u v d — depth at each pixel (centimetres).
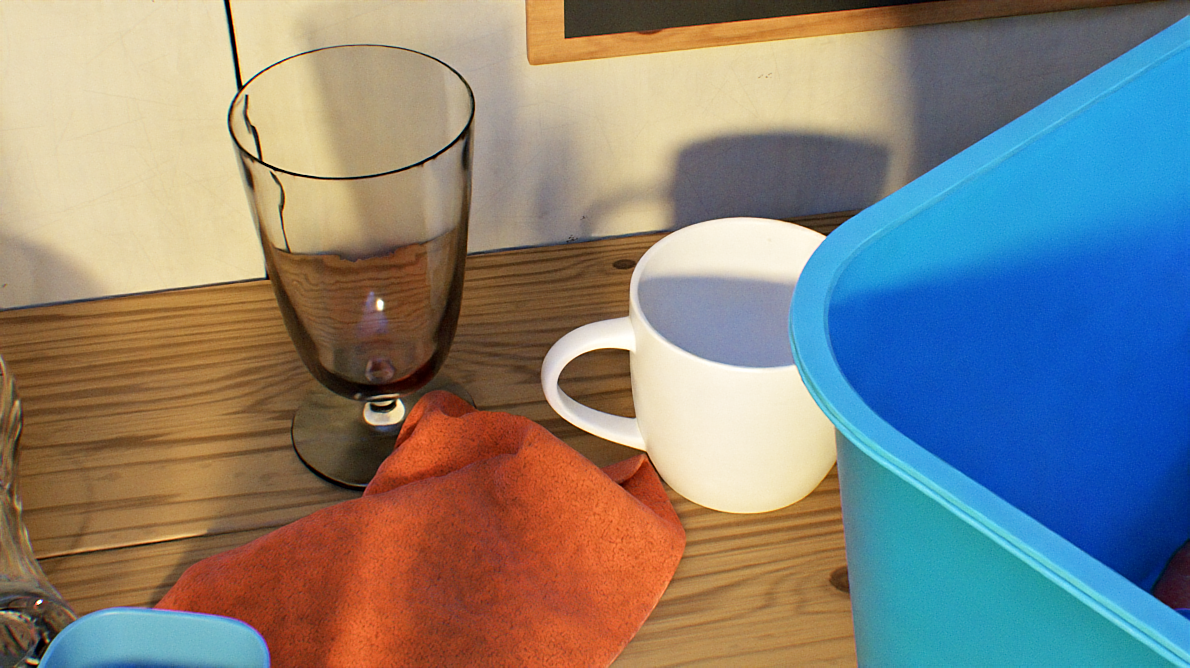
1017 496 53.1
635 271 64.7
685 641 61.7
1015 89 79.8
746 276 68.9
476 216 78.2
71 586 63.5
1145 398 56.8
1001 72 79.0
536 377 72.5
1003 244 46.6
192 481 67.7
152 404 71.1
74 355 73.5
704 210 80.6
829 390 37.8
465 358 73.4
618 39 72.7
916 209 43.2
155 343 74.1
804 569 64.3
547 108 75.3
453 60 72.8
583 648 60.8
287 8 69.7
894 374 45.4
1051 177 47.0
